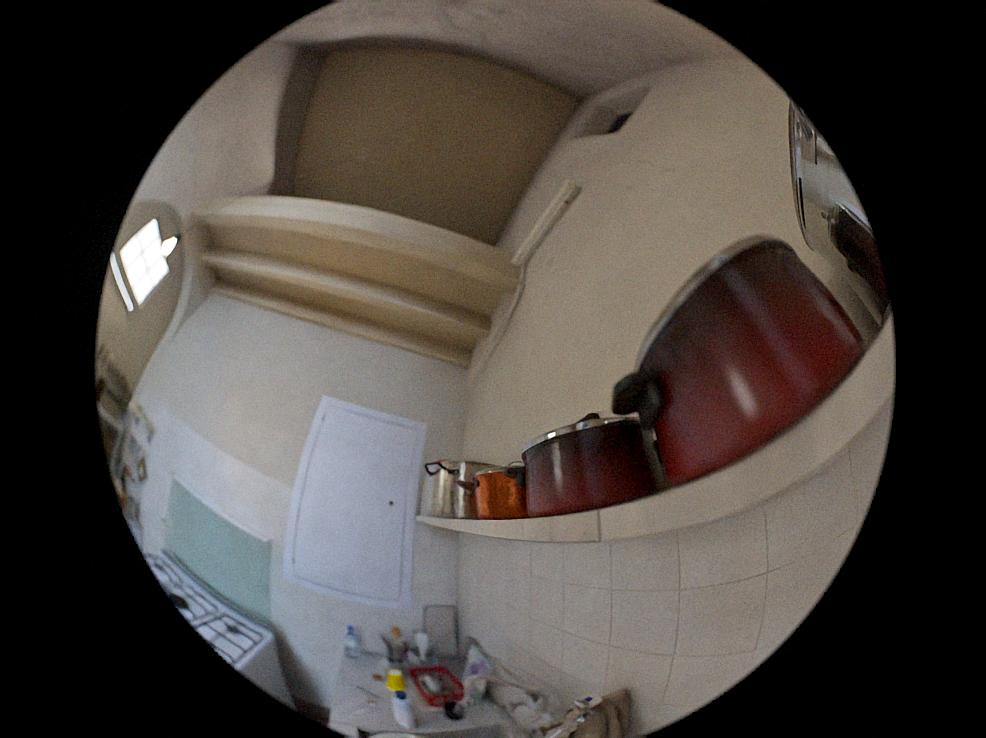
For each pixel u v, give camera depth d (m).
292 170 1.303
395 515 1.002
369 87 0.820
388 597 0.684
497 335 1.309
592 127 0.954
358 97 0.886
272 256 1.049
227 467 0.599
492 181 1.914
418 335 1.747
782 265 0.053
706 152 0.222
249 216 0.638
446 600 0.794
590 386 0.562
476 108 1.240
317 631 0.337
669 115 0.286
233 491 0.556
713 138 0.181
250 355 1.018
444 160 1.700
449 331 1.748
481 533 0.326
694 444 0.102
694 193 0.295
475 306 1.562
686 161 0.291
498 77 0.937
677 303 0.121
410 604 0.701
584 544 0.385
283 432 0.940
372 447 1.169
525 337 1.027
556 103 1.148
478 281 1.403
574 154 0.973
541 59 0.561
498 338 1.313
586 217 0.742
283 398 1.039
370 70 0.629
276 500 0.707
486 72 0.884
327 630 0.376
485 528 0.320
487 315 1.625
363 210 1.050
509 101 1.173
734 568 0.101
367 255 1.205
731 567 0.107
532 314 1.019
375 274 1.322
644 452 0.224
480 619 0.566
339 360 1.381
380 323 1.649
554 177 1.208
